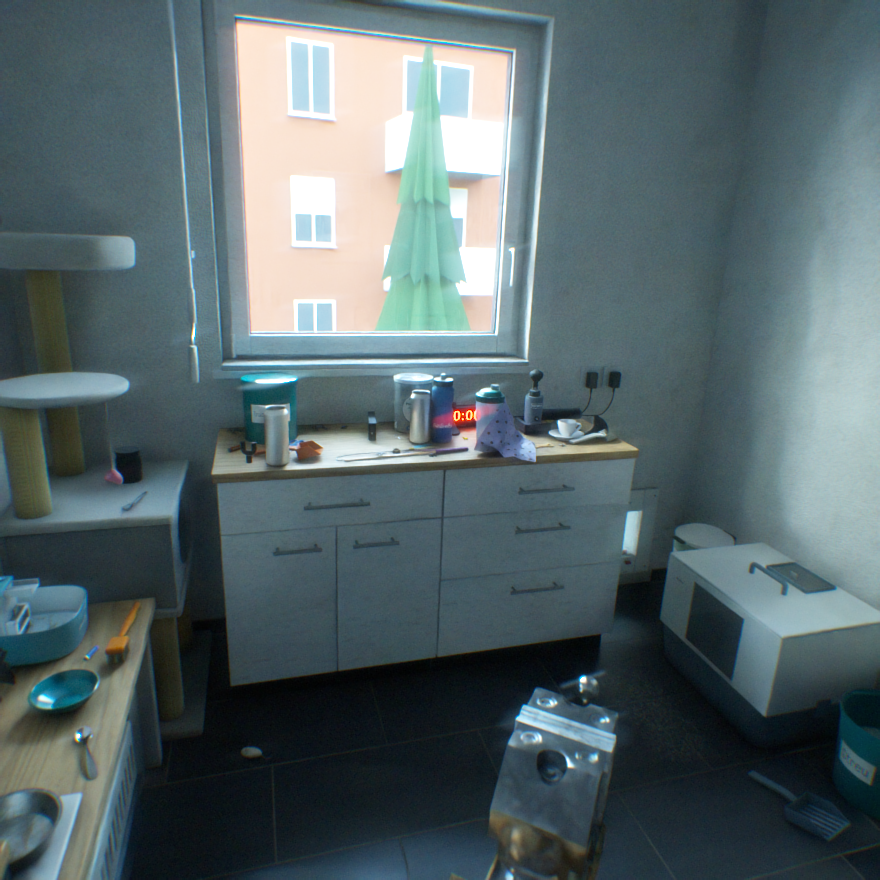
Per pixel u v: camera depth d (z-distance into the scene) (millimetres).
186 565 2010
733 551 2267
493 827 1115
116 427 2081
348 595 1969
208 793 1694
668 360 2566
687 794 1746
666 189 2351
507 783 1124
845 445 2032
